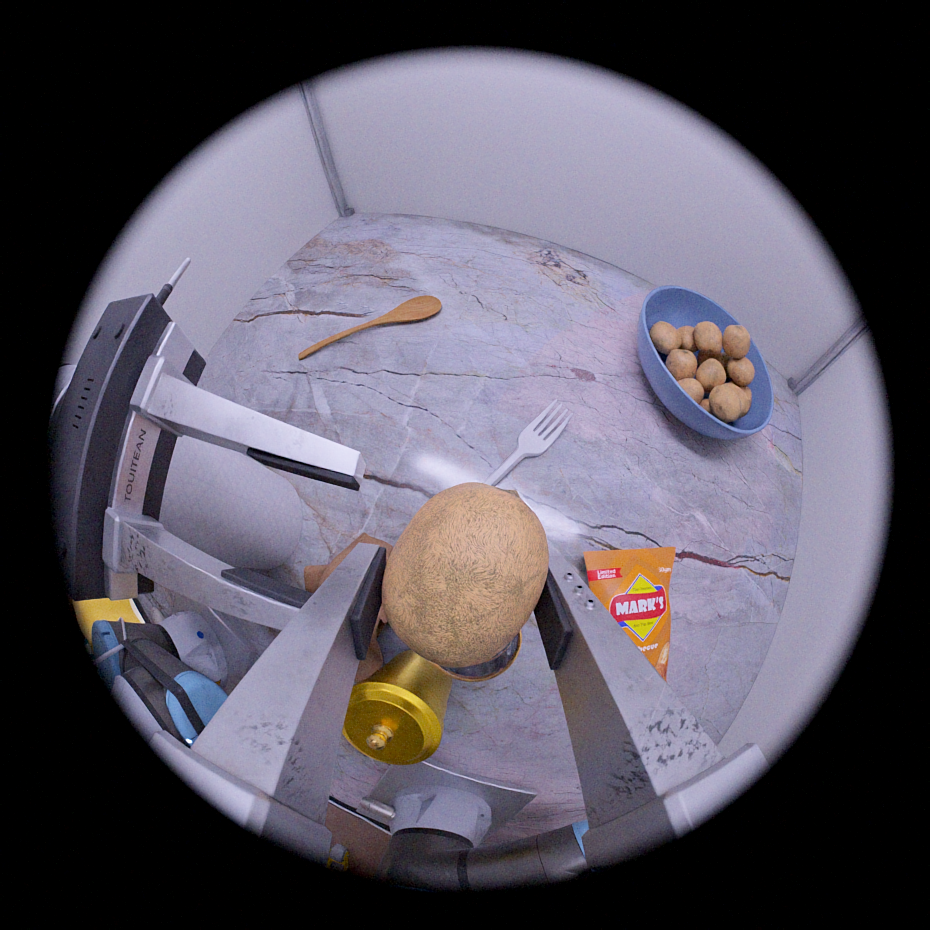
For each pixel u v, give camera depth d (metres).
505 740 0.274
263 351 0.444
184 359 0.085
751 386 0.351
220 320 0.451
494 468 0.369
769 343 0.375
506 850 0.103
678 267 0.392
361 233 0.531
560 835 0.108
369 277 0.477
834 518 0.220
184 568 0.060
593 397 0.391
